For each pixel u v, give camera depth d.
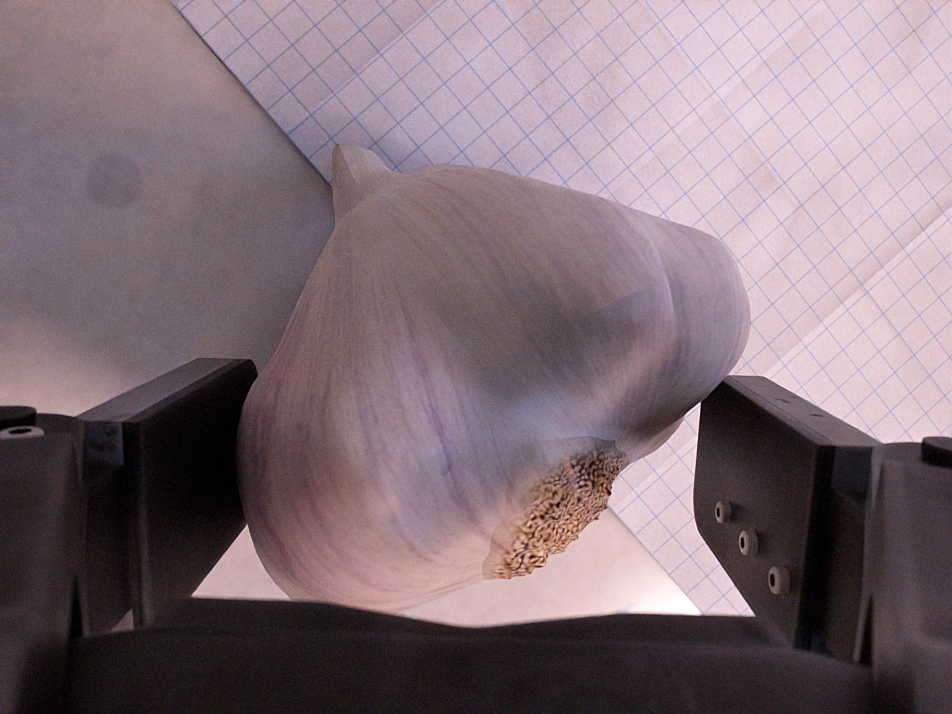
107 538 0.068
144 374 0.127
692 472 0.138
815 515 0.071
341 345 0.084
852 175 0.136
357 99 0.126
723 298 0.087
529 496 0.087
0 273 0.123
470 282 0.081
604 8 0.129
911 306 0.140
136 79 0.123
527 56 0.128
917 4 0.135
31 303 0.124
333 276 0.089
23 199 0.123
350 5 0.125
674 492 0.138
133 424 0.070
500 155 0.129
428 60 0.127
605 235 0.080
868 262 0.138
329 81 0.125
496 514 0.087
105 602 0.068
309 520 0.079
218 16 0.123
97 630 0.066
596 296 0.078
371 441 0.078
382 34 0.126
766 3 0.132
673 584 0.141
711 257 0.087
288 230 0.128
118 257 0.125
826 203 0.136
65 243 0.124
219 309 0.128
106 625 0.068
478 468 0.084
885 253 0.139
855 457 0.070
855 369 0.140
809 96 0.134
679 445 0.138
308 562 0.080
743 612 0.142
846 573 0.067
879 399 0.141
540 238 0.080
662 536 0.139
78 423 0.065
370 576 0.082
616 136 0.131
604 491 0.095
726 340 0.089
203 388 0.086
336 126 0.126
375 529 0.078
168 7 0.123
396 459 0.078
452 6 0.126
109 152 0.124
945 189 0.139
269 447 0.083
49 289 0.125
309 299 0.091
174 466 0.078
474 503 0.084
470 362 0.082
